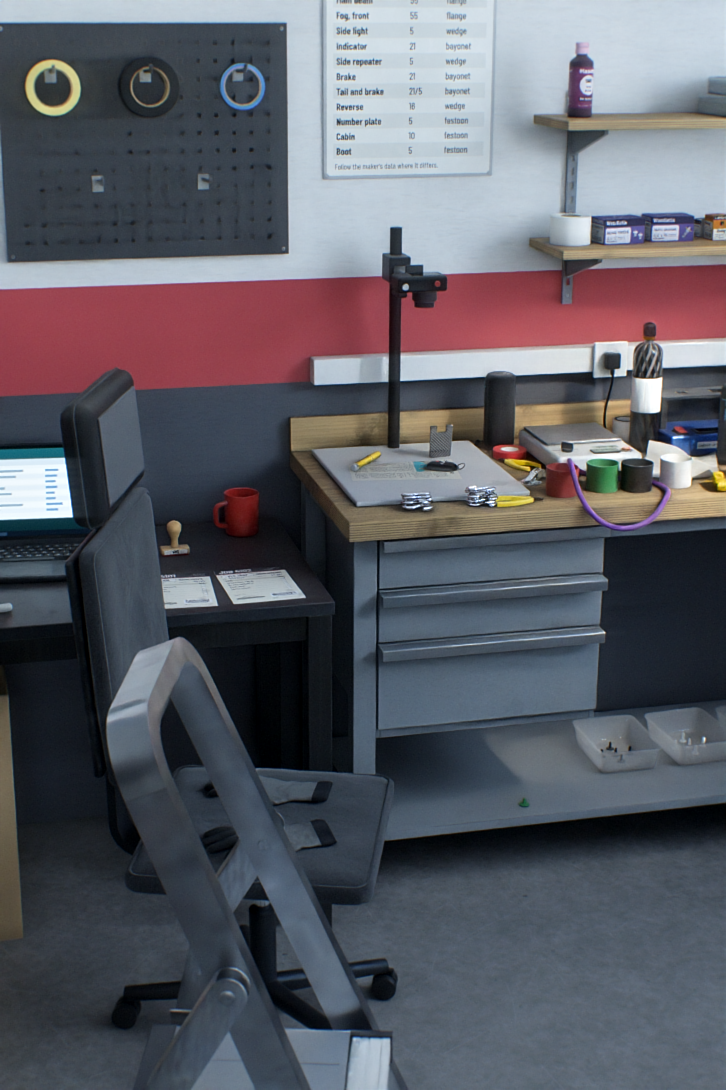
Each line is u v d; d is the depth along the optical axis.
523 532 3.598
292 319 3.953
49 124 3.681
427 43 3.833
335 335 3.989
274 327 3.949
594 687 3.787
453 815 3.852
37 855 4.021
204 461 4.004
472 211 3.979
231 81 3.745
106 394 2.956
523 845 4.078
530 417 4.143
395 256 3.845
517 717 3.784
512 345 4.100
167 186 3.795
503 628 3.691
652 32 3.955
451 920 3.747
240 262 3.886
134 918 3.750
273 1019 1.551
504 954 3.616
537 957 3.605
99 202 3.754
